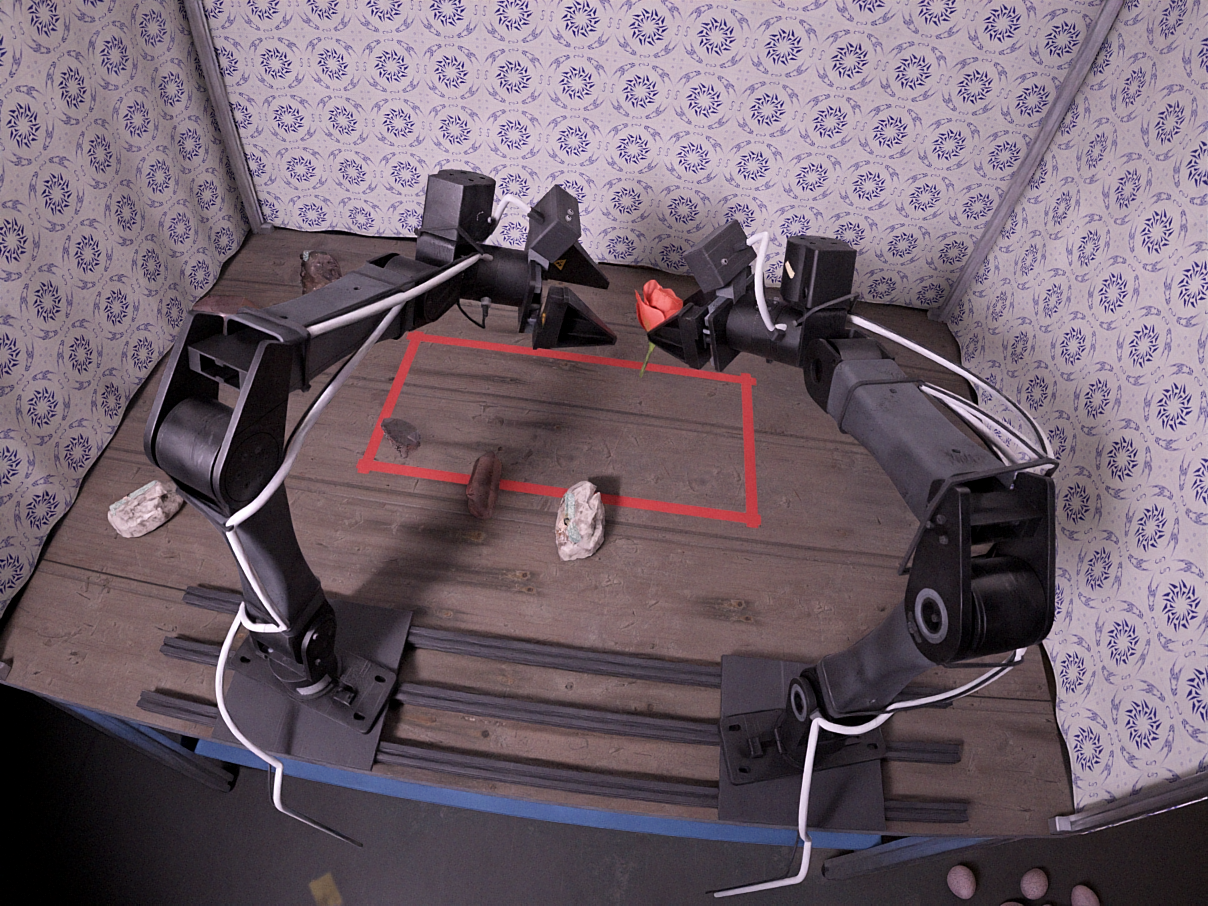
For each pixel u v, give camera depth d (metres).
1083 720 0.747
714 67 0.966
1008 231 1.066
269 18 0.950
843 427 0.561
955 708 0.800
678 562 0.901
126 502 0.832
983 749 0.768
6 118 0.655
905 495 0.474
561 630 0.830
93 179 0.821
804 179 1.090
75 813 1.249
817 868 1.336
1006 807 0.725
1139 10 0.743
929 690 0.792
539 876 1.296
